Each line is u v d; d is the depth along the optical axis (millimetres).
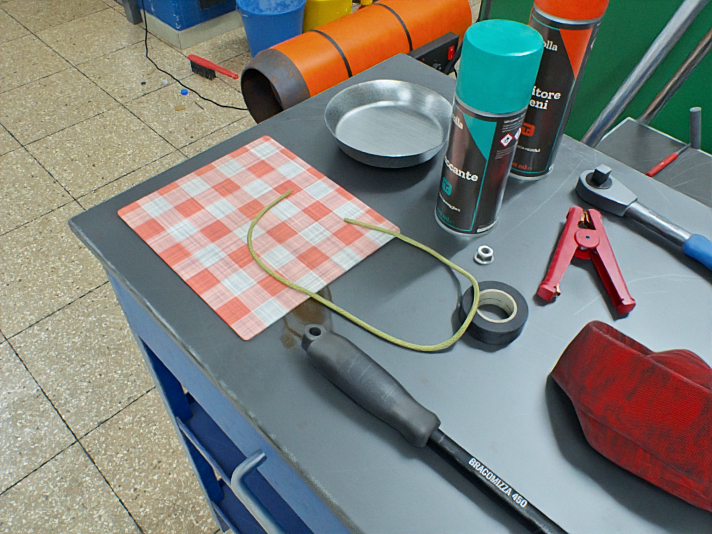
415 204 632
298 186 644
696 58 1055
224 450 881
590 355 440
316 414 465
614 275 547
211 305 532
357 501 420
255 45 2476
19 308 1673
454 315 533
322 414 465
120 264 566
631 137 1157
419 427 432
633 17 1268
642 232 610
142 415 1459
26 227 1890
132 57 2612
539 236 603
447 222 599
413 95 723
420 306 539
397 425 443
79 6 2933
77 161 2118
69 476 1354
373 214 616
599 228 584
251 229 592
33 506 1307
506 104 486
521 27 485
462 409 470
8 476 1351
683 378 400
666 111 1321
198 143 2203
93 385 1512
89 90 2428
